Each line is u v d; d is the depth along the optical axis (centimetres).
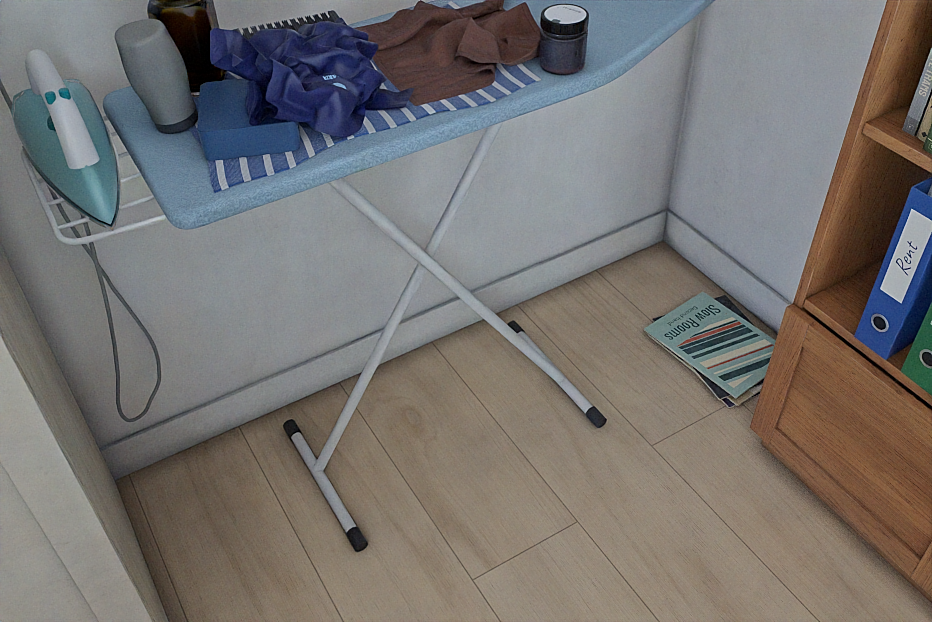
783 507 180.5
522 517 180.3
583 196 216.0
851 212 150.8
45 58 114.5
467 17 137.7
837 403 161.5
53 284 156.0
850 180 144.3
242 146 117.6
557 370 201.5
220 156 118.0
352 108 119.8
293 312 189.1
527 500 183.3
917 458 149.6
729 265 221.7
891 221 160.5
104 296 151.3
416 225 192.9
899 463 153.6
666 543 175.2
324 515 181.9
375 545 176.5
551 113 194.1
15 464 100.4
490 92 129.5
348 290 193.7
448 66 135.1
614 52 137.5
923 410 144.3
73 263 155.6
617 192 221.8
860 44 166.7
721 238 222.4
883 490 159.5
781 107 189.3
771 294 212.2
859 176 145.1
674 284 229.6
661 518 179.4
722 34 196.3
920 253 135.2
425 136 123.0
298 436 193.6
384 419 199.7
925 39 131.6
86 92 124.7
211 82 124.0
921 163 130.3
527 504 182.6
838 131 178.7
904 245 137.1
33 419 98.1
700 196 223.4
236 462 192.1
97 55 137.0
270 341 190.6
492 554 174.4
